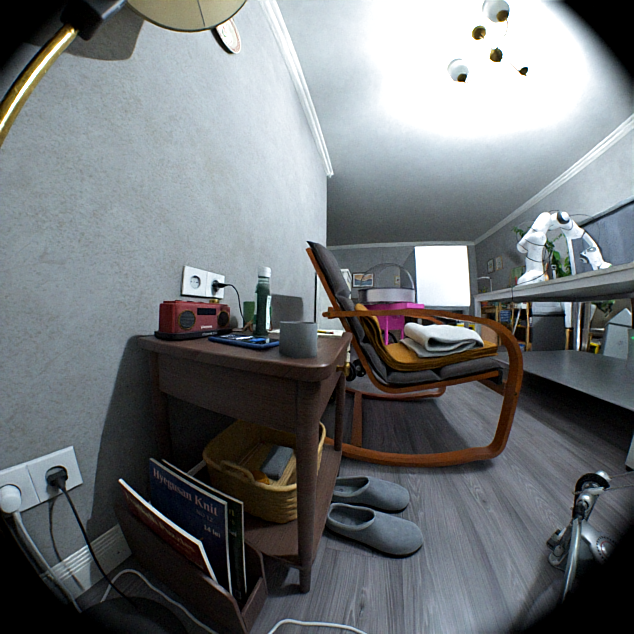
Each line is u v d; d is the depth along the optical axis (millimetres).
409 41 814
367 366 732
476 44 690
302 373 227
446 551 272
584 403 696
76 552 130
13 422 128
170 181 424
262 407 269
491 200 2563
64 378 220
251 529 294
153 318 408
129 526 197
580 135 954
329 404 1171
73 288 244
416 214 3400
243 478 324
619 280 371
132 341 355
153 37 249
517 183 2018
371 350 743
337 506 423
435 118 1436
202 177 528
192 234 515
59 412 201
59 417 199
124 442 305
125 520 201
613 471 241
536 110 977
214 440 437
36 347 182
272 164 966
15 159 120
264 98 820
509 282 3036
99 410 270
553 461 425
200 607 145
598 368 695
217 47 453
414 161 2082
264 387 270
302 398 242
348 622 157
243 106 669
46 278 200
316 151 1890
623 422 402
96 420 261
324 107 1479
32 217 167
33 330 180
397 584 222
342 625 151
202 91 456
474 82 980
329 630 144
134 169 328
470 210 2982
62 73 129
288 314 1224
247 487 325
